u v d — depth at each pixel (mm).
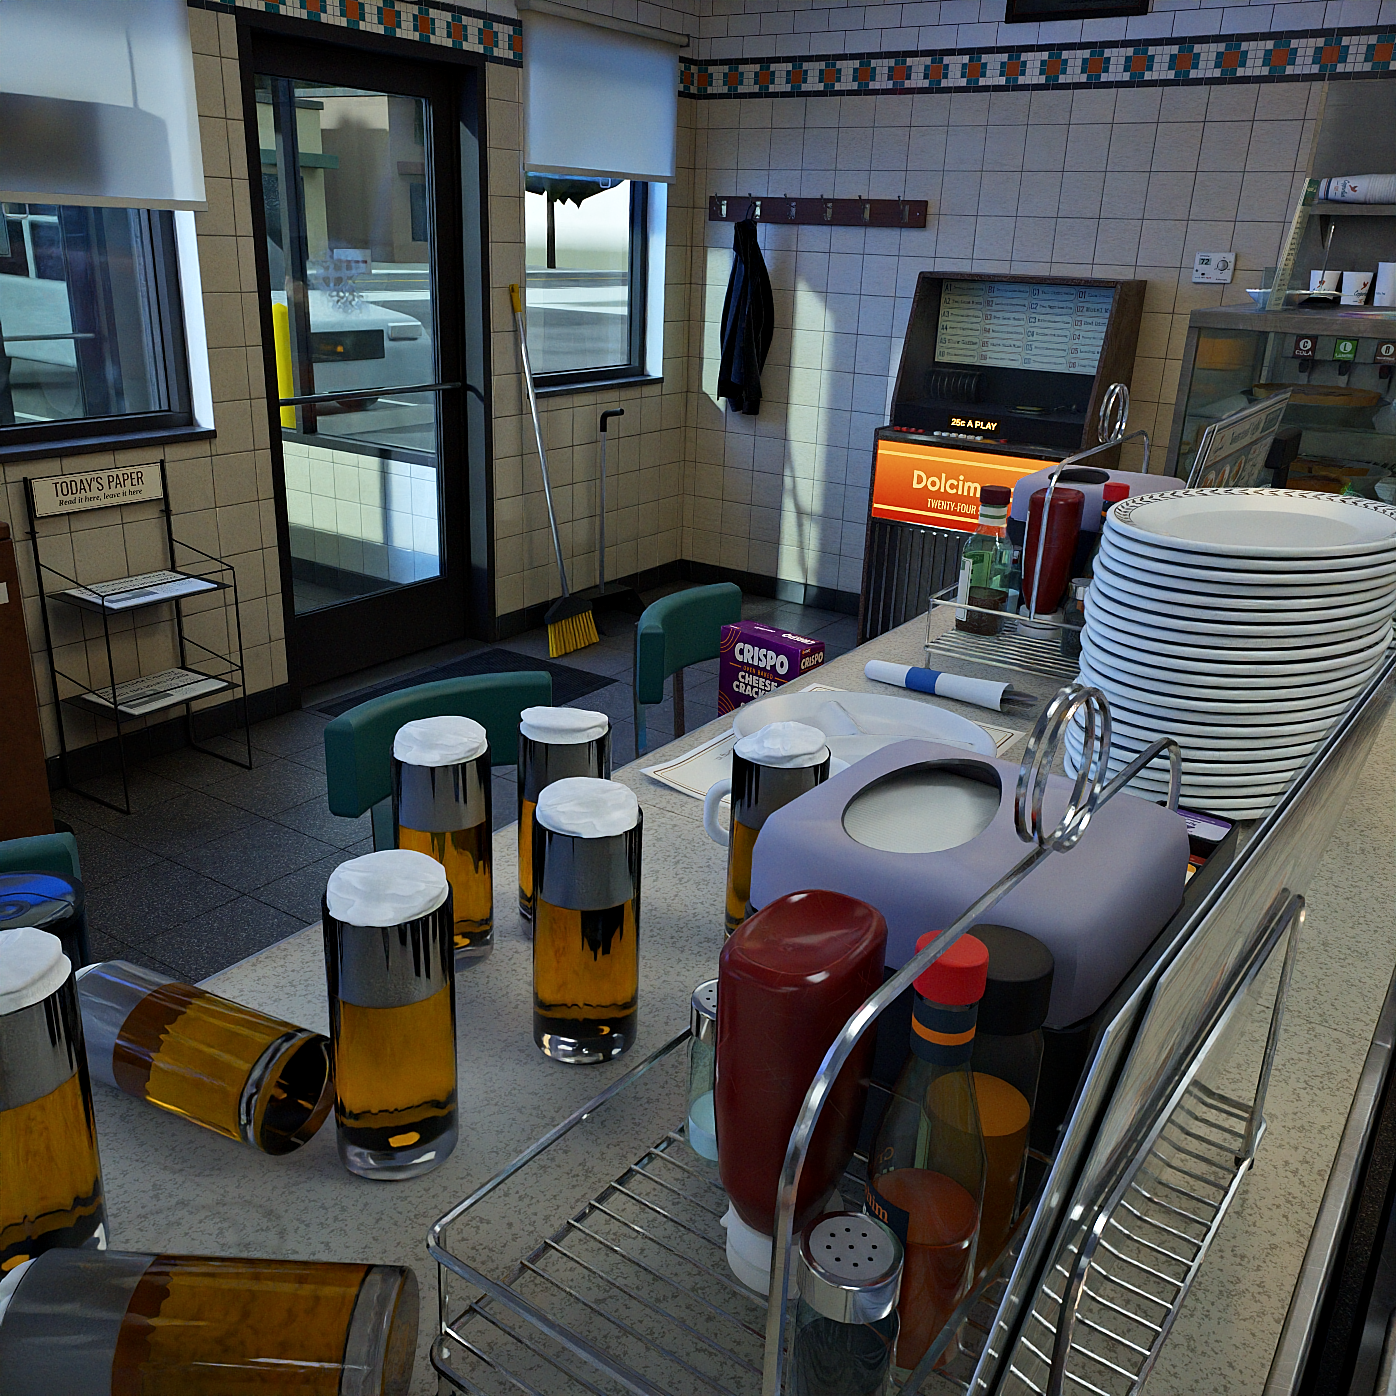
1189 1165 727
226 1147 711
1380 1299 919
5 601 2260
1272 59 4250
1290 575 1046
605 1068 788
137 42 3397
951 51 4809
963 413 4673
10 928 991
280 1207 670
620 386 5407
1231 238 4449
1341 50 4141
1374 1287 929
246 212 3789
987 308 4827
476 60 4387
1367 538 1126
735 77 5318
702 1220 671
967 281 4843
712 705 4529
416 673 4733
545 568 5284
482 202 4549
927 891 599
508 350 4824
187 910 3081
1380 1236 1201
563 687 4633
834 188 5203
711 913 970
